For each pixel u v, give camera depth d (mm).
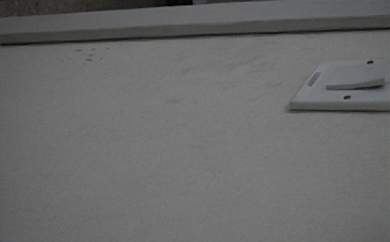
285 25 853
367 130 625
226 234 538
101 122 750
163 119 726
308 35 838
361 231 507
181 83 794
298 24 845
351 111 660
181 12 949
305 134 641
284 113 684
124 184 631
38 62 949
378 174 564
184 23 910
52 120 779
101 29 962
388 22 801
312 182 574
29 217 616
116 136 715
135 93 796
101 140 714
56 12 2153
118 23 964
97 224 585
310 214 537
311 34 839
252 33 880
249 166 614
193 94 762
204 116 713
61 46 985
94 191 631
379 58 746
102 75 862
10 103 846
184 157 651
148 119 733
